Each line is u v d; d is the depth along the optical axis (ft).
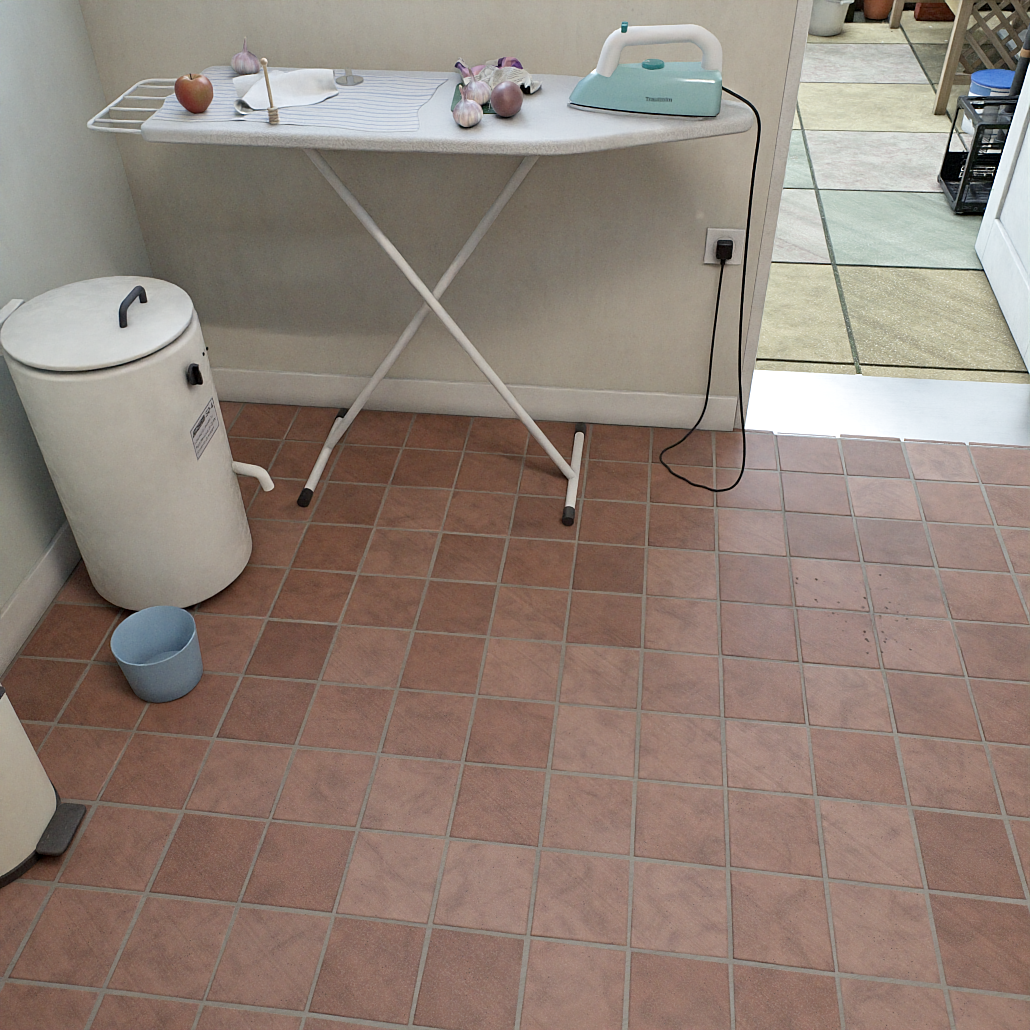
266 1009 5.036
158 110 6.434
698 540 7.604
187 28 7.168
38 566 7.026
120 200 7.866
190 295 8.536
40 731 6.356
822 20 17.063
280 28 7.085
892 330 9.884
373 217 7.880
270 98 6.123
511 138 5.972
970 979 5.092
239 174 7.800
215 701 6.514
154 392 5.995
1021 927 5.293
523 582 7.292
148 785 6.036
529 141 5.950
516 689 6.540
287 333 8.650
